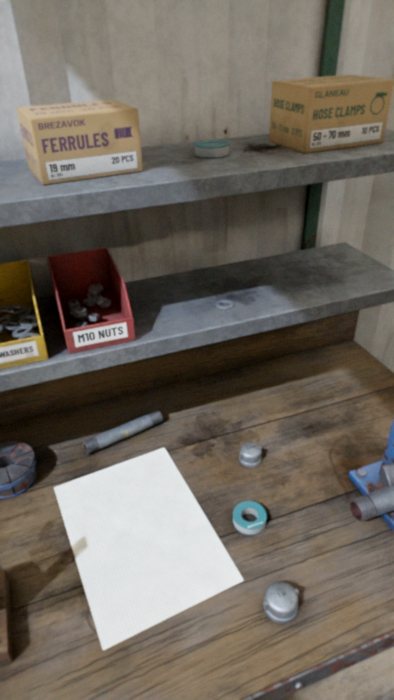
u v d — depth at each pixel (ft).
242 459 2.918
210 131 2.882
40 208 1.988
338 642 2.090
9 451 2.882
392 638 2.137
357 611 2.196
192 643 2.101
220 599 2.255
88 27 2.475
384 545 2.462
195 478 2.851
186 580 2.333
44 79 2.470
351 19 2.813
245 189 2.260
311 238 3.435
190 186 2.160
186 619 2.185
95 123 2.072
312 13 2.713
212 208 3.145
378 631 2.125
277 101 2.578
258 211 3.346
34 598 2.284
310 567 2.374
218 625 2.160
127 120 2.121
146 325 2.647
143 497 2.745
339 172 2.388
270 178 2.276
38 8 2.332
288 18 2.736
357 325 4.212
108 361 2.486
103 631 2.151
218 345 3.565
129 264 3.214
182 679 1.989
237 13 2.678
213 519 2.614
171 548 2.476
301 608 2.212
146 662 2.045
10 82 2.389
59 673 2.021
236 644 2.093
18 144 2.536
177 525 2.587
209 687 1.963
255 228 3.407
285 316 2.745
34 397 3.244
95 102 2.310
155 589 2.301
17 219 1.979
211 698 1.932
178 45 2.560
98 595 2.285
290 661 2.034
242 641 2.102
